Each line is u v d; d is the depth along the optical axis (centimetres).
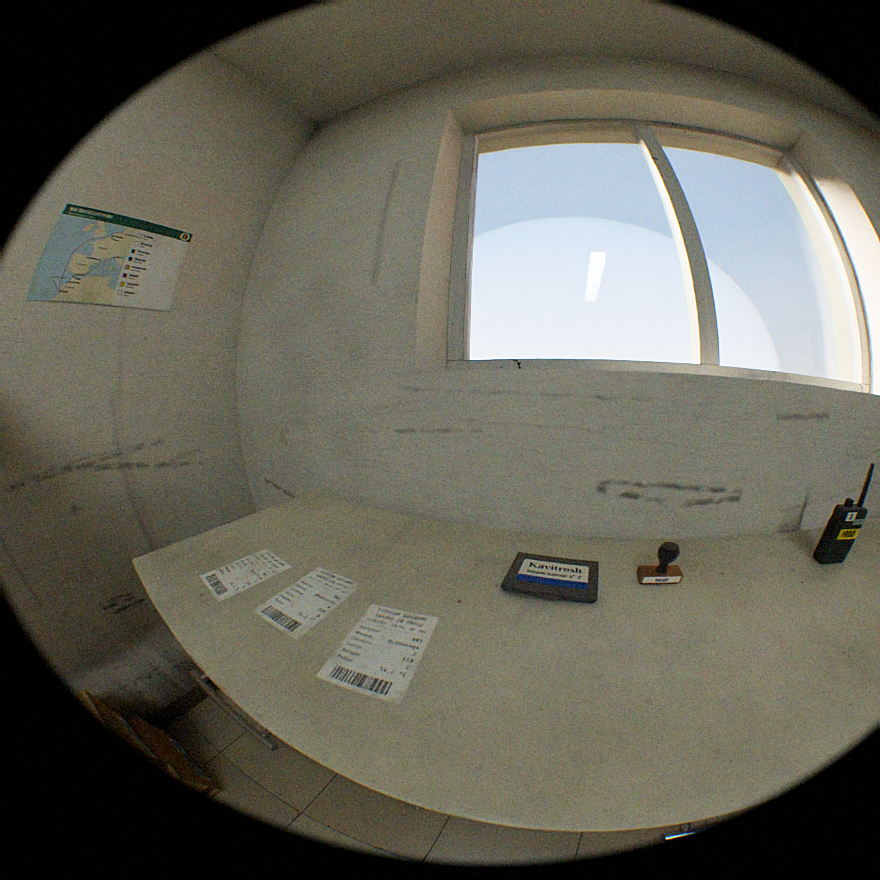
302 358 53.9
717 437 34.5
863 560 14.2
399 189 42.1
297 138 43.5
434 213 43.7
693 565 28.6
